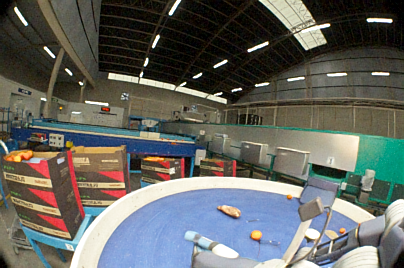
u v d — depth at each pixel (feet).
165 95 58.085
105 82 45.184
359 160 2.819
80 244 1.045
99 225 1.669
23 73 13.495
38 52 12.490
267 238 2.311
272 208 3.695
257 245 2.119
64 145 6.276
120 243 1.732
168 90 58.460
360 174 2.690
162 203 3.517
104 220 1.857
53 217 1.260
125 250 1.614
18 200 0.862
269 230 2.597
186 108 18.385
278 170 6.087
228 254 0.418
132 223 2.390
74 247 1.349
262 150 6.590
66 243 1.283
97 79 43.313
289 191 4.744
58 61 13.329
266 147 6.742
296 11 21.509
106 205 3.008
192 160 11.044
